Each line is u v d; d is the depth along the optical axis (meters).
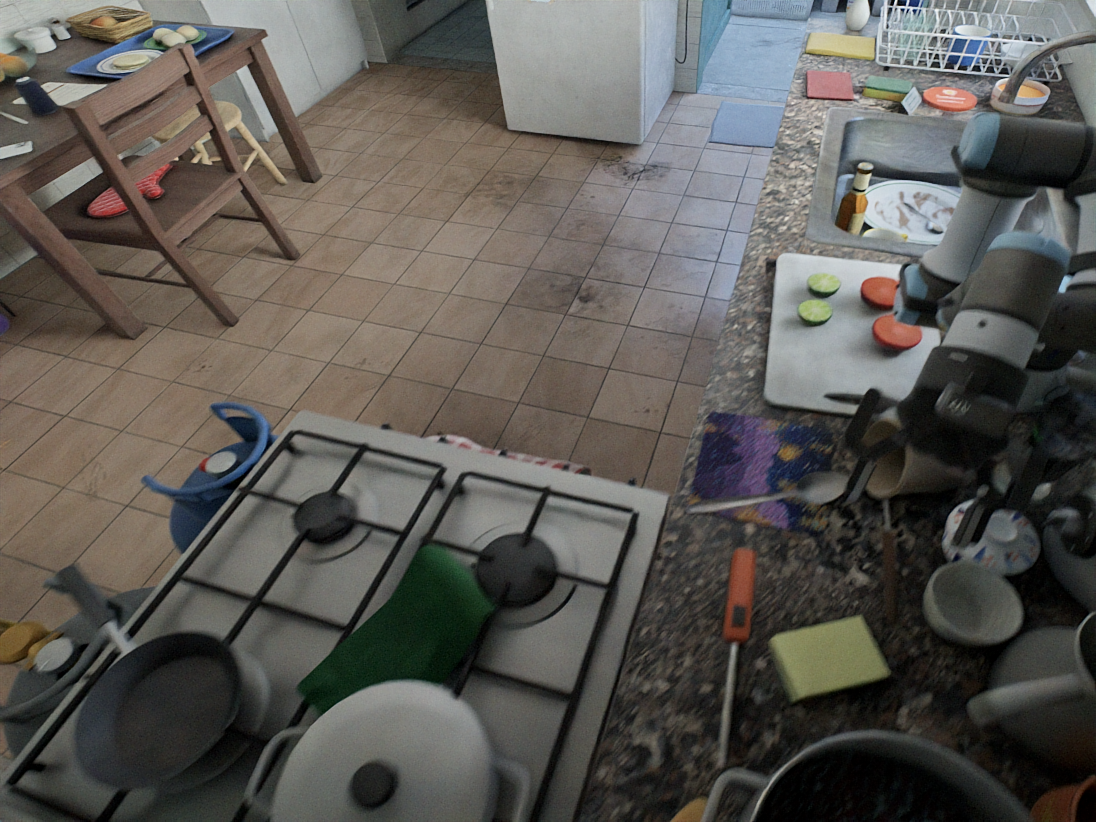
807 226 1.210
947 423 0.530
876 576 0.735
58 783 0.644
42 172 1.824
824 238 1.180
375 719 0.571
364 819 0.516
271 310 2.289
